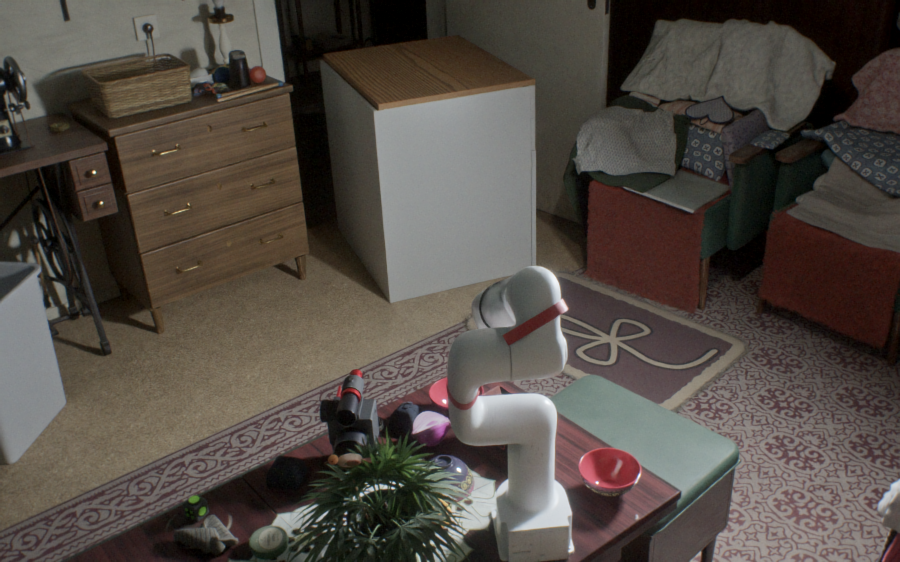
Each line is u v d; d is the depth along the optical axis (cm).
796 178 334.7
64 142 309.4
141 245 330.8
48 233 326.8
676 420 223.8
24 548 254.1
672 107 361.5
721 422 290.5
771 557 240.7
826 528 249.0
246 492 179.8
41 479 280.1
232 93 336.2
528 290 137.1
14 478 281.0
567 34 386.0
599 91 384.9
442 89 339.8
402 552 150.1
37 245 330.2
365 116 339.7
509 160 357.3
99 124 315.0
